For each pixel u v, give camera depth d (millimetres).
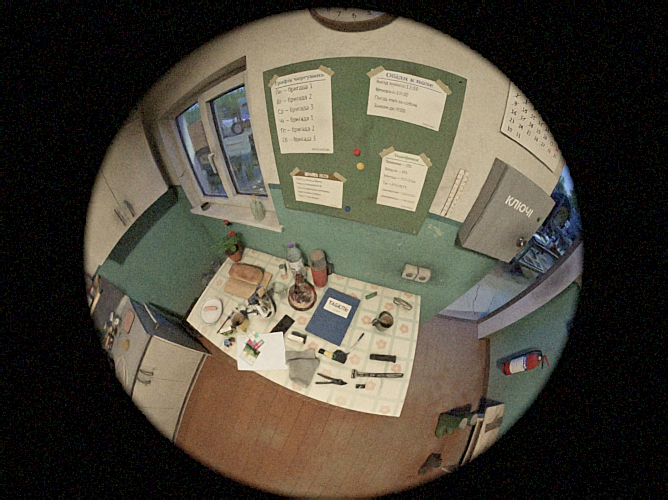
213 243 1491
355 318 884
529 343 609
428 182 453
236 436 712
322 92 329
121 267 597
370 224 677
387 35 139
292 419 940
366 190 563
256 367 686
